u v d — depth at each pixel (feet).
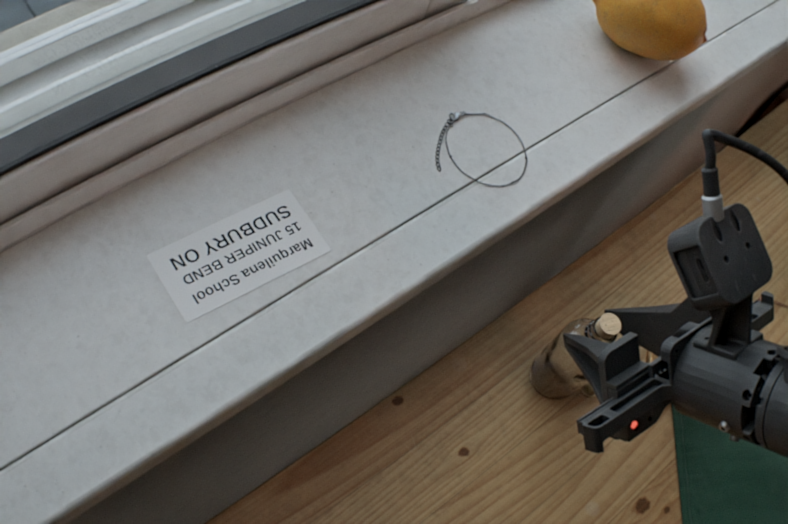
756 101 4.154
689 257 1.380
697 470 1.973
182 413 1.449
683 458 1.981
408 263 1.696
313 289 1.622
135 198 1.629
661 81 2.128
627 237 2.270
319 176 1.748
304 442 3.196
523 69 2.029
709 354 1.449
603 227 3.935
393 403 1.896
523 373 2.003
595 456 1.939
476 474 1.857
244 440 2.441
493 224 1.787
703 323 1.517
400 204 1.759
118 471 1.374
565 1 2.193
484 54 2.024
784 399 1.297
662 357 1.495
